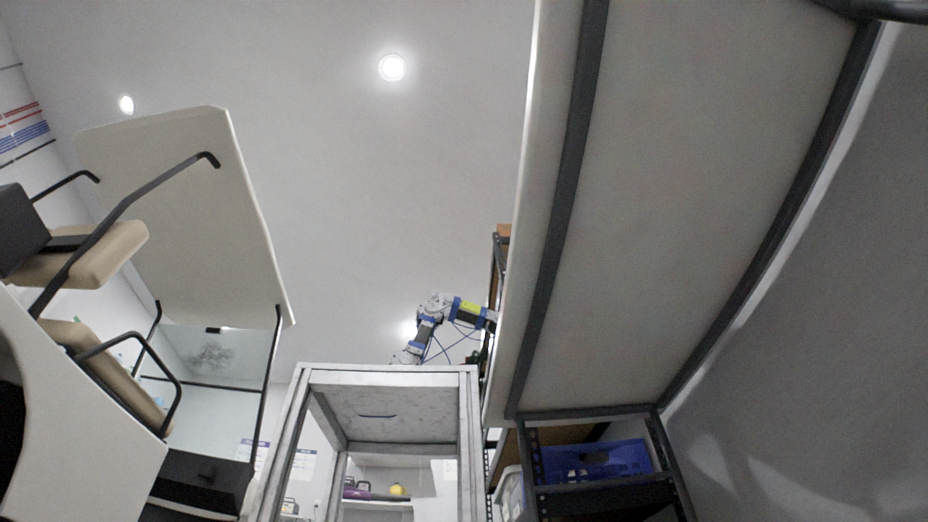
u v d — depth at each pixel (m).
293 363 4.247
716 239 0.543
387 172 2.658
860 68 0.310
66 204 2.497
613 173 0.476
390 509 3.289
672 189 0.487
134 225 0.930
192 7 1.787
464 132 2.457
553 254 0.543
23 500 0.449
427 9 1.920
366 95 2.278
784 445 0.522
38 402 0.535
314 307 3.594
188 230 1.730
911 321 0.307
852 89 0.331
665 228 0.532
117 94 2.097
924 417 0.271
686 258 0.571
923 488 0.251
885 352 0.344
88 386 0.686
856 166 0.391
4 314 0.473
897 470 0.293
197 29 1.887
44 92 1.972
